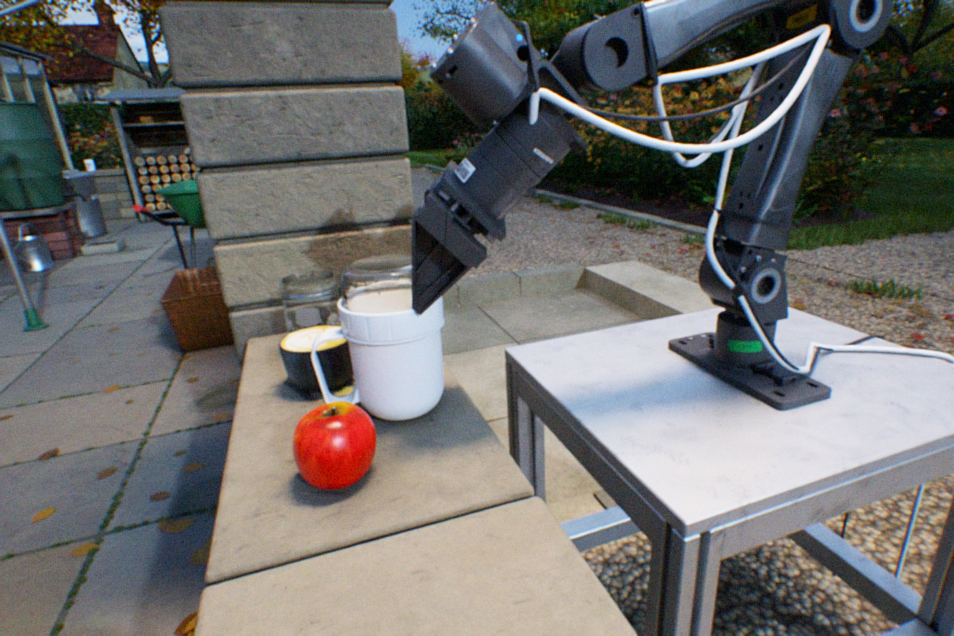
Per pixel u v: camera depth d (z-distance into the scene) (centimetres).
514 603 34.3
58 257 429.7
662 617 47.5
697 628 45.9
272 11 70.5
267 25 70.7
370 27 74.9
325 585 36.3
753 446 49.7
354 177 80.6
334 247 82.8
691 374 64.0
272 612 34.5
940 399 55.9
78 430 171.4
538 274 277.4
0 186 398.4
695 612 45.7
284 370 70.0
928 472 51.4
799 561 95.6
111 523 128.7
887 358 65.5
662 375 64.1
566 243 346.5
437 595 35.2
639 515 47.6
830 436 50.6
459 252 46.2
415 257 47.5
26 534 126.6
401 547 39.4
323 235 81.9
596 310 253.8
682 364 66.6
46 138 413.1
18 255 379.4
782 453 48.5
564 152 47.2
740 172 58.5
